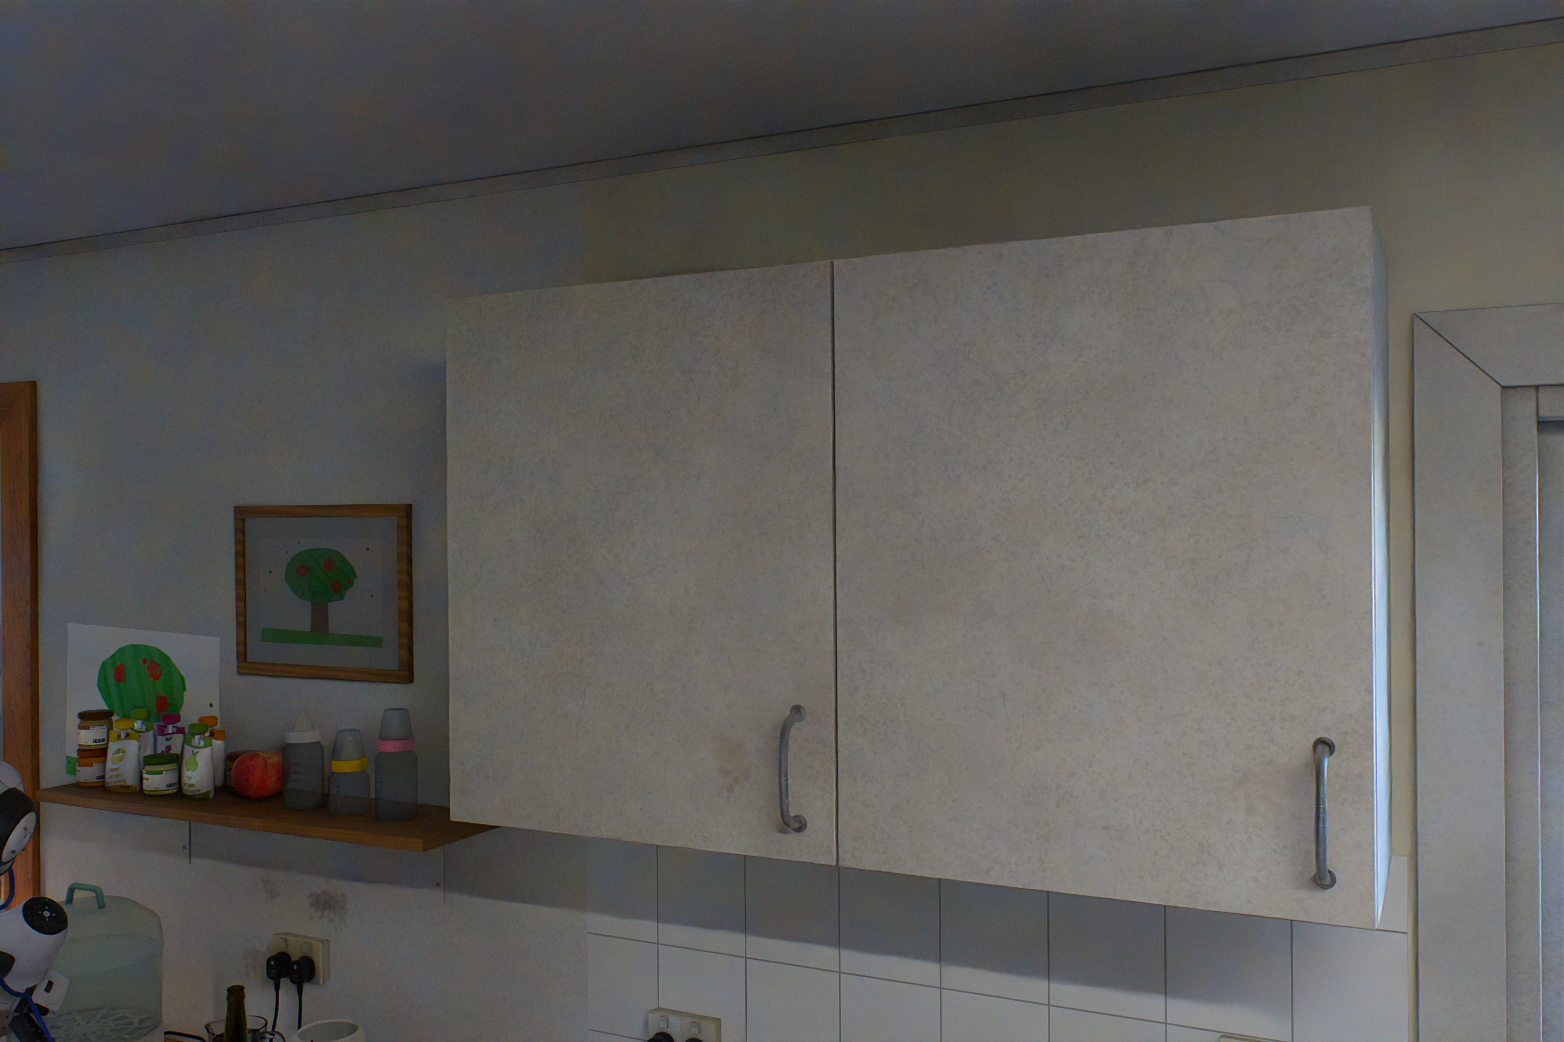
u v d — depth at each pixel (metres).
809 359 1.572
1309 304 1.329
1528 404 1.535
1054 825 1.445
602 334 1.700
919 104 1.806
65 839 2.667
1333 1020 1.623
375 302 2.304
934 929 1.849
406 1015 2.278
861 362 1.543
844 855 1.554
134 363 2.573
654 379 1.666
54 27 1.500
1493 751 1.537
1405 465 1.593
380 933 2.303
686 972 2.025
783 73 1.675
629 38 1.548
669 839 1.659
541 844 2.153
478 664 1.790
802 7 1.458
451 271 2.230
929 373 1.506
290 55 1.596
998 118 1.808
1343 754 1.317
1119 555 1.413
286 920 2.401
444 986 2.242
